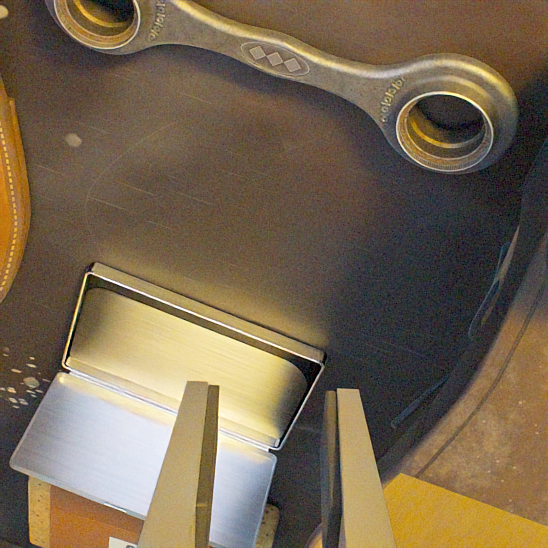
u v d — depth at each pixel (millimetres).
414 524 366
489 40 361
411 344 458
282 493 543
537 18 352
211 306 470
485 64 357
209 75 395
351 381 480
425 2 357
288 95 393
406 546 374
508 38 359
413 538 371
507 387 335
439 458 348
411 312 446
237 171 420
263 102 397
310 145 405
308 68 369
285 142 406
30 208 449
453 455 347
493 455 345
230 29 366
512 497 351
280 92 393
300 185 418
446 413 343
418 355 461
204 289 464
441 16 359
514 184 395
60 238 464
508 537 360
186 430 202
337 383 483
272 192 423
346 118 393
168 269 462
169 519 181
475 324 386
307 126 400
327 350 471
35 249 472
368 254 432
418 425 374
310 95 391
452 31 362
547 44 357
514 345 329
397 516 365
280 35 367
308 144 405
